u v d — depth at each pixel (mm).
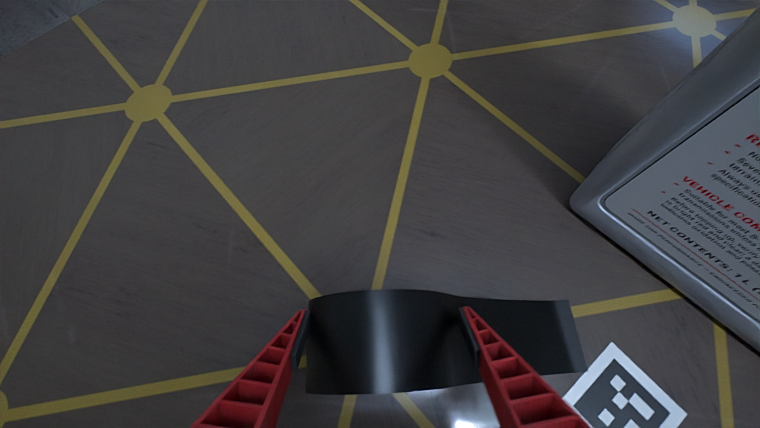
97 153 260
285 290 223
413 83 276
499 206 240
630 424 195
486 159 252
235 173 252
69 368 210
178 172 253
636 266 225
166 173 253
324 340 157
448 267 227
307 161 254
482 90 273
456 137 259
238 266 229
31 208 246
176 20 303
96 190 249
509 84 274
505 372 136
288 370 140
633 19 294
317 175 250
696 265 192
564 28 292
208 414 112
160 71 284
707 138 143
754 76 118
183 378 207
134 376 208
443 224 236
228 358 210
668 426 194
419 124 263
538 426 106
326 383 150
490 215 238
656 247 204
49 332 217
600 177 198
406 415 199
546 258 227
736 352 207
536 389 126
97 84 281
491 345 144
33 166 257
